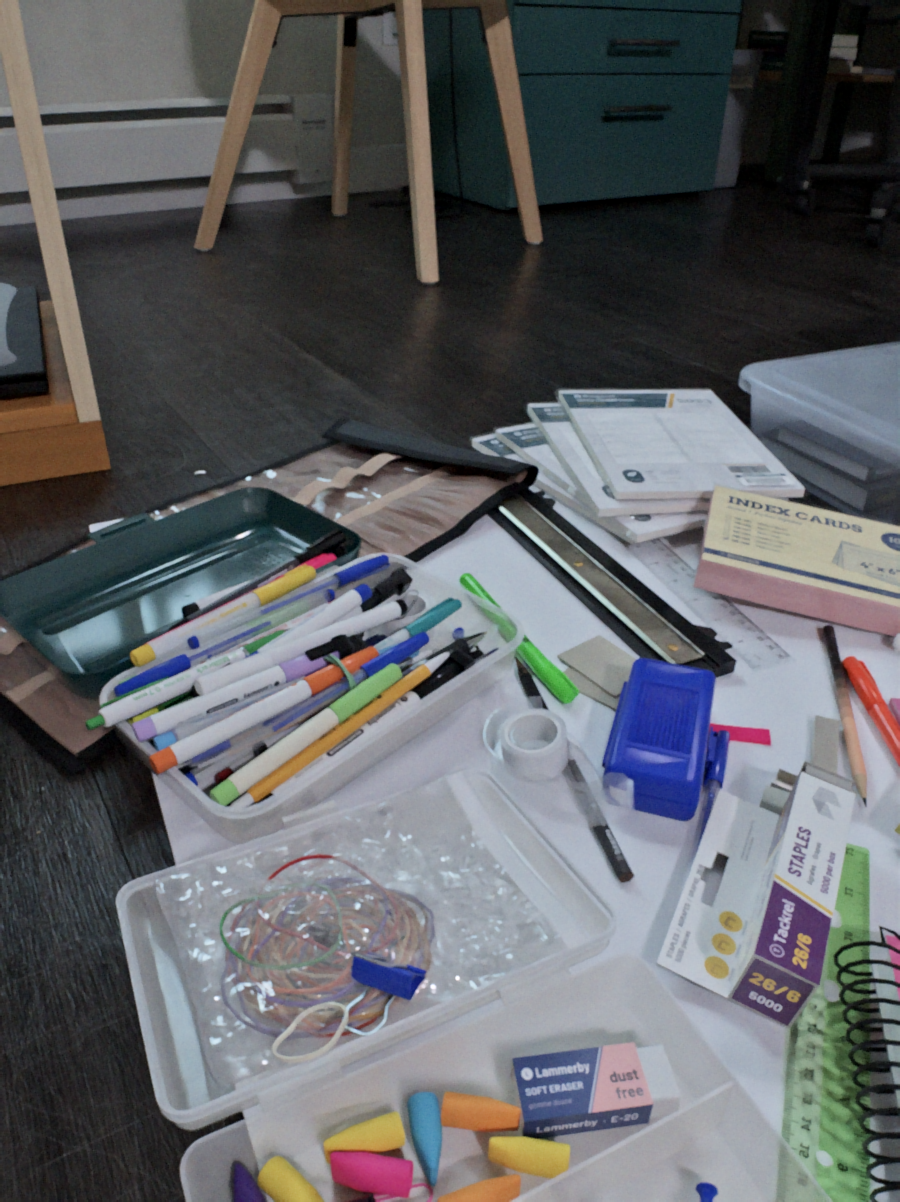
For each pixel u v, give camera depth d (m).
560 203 1.935
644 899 0.398
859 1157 0.305
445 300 1.249
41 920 0.389
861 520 0.633
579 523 0.692
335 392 0.938
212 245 1.491
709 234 1.680
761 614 0.590
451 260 1.457
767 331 1.152
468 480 0.723
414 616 0.540
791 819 0.389
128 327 1.127
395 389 0.948
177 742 0.420
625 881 0.405
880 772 0.467
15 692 0.510
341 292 1.278
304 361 1.021
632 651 0.554
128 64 1.670
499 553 0.652
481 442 0.796
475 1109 0.305
